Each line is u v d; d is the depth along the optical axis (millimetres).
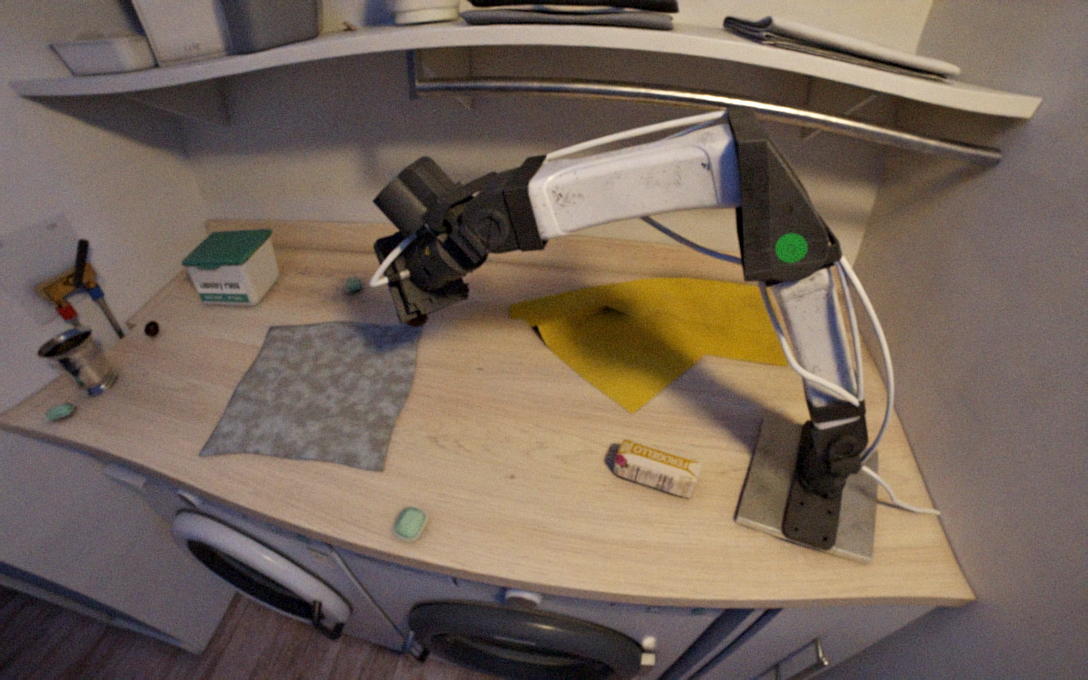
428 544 521
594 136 838
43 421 615
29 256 643
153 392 684
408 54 522
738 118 359
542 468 613
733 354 784
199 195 1039
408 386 719
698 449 634
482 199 416
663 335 816
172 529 779
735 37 522
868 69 433
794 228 344
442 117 856
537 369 759
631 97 520
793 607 468
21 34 607
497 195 410
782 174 323
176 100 737
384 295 916
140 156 830
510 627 657
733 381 736
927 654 475
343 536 520
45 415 625
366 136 898
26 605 1121
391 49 512
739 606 473
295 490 566
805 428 624
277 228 1046
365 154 923
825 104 641
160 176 896
